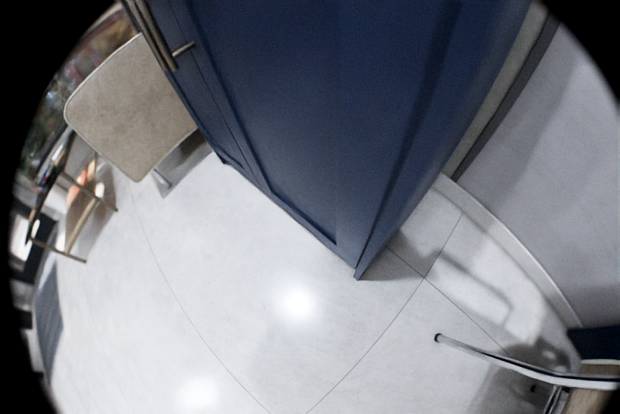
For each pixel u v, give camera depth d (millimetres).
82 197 556
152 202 687
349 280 554
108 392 391
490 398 397
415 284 541
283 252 587
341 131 140
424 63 60
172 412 408
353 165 165
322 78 113
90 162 668
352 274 559
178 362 475
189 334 508
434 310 513
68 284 563
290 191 378
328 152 187
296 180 310
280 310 532
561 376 120
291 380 466
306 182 287
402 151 115
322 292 546
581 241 273
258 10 78
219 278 567
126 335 494
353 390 452
